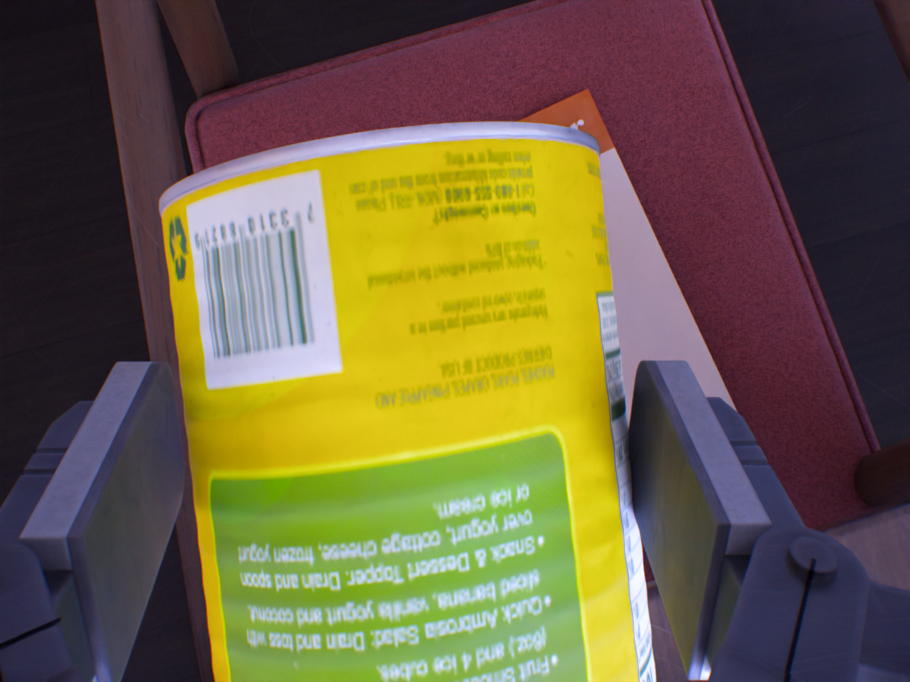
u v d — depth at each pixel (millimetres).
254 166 110
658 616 265
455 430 108
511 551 111
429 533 108
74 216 1061
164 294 369
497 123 112
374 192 107
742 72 1178
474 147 110
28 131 1083
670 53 645
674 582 112
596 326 124
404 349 107
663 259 595
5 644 77
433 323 108
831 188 1145
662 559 117
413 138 108
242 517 115
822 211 1136
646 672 130
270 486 112
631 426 133
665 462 116
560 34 637
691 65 645
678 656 263
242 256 112
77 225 1058
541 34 637
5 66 1101
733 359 590
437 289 108
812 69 1187
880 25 1212
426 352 108
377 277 107
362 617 108
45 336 1023
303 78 625
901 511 279
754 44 1190
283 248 109
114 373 117
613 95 630
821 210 1137
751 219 618
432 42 637
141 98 387
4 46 1108
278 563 112
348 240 107
